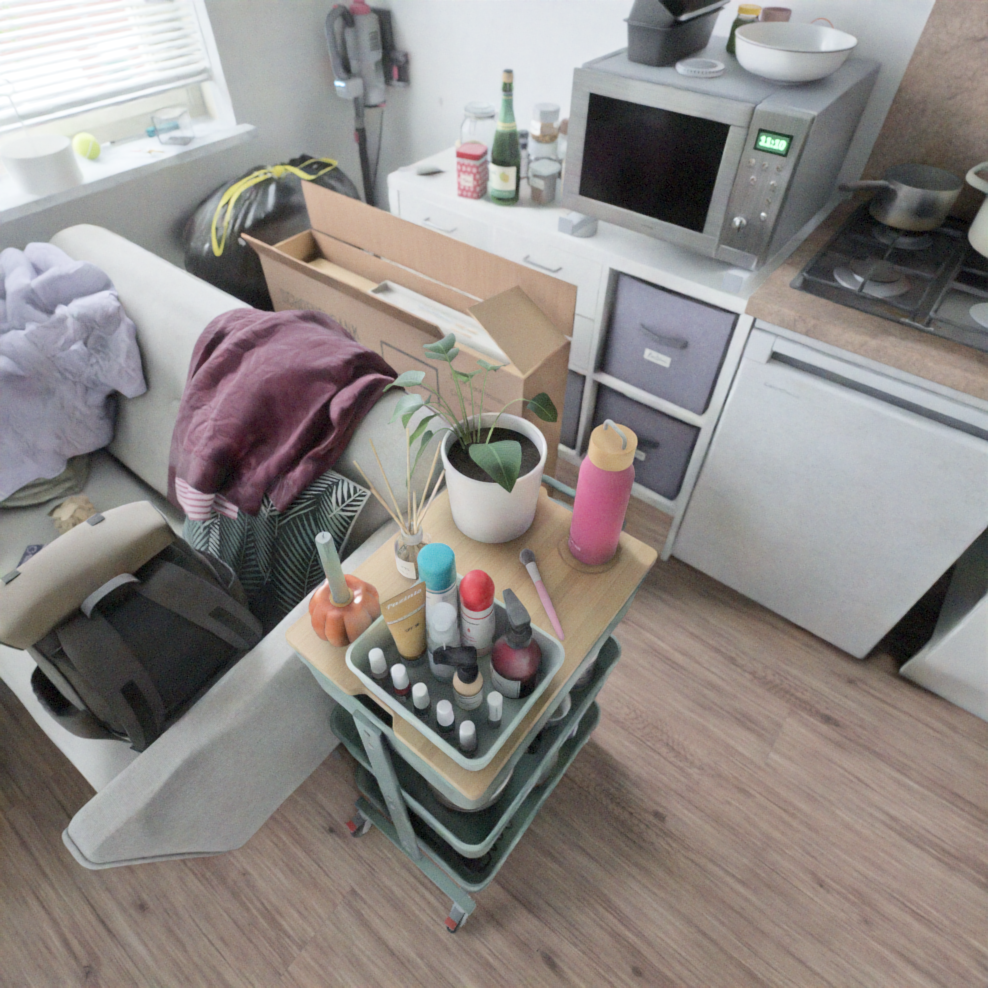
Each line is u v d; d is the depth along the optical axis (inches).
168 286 55.95
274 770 42.91
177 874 52.10
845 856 53.35
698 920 50.20
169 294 55.33
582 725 56.38
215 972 47.74
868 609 59.42
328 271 74.92
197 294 55.01
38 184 63.57
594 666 45.33
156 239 77.37
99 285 58.08
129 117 74.25
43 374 55.88
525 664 28.61
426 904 50.80
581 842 53.93
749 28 49.89
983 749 59.53
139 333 56.39
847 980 47.68
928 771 58.13
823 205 60.17
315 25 80.80
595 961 48.36
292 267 67.74
